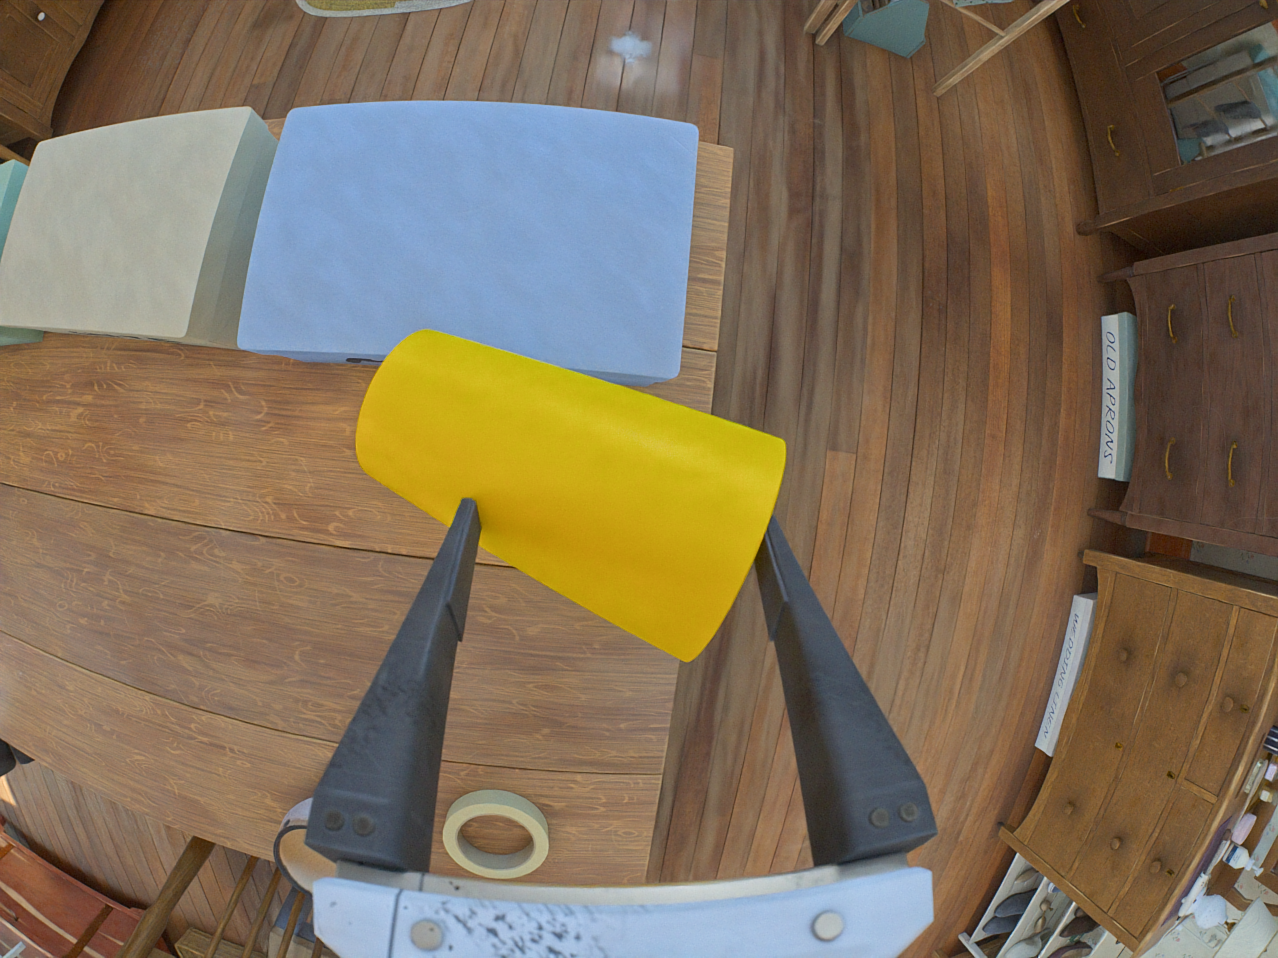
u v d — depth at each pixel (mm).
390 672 118
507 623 482
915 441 1341
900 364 1320
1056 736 1424
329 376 445
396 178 334
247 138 320
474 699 483
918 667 1397
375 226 335
